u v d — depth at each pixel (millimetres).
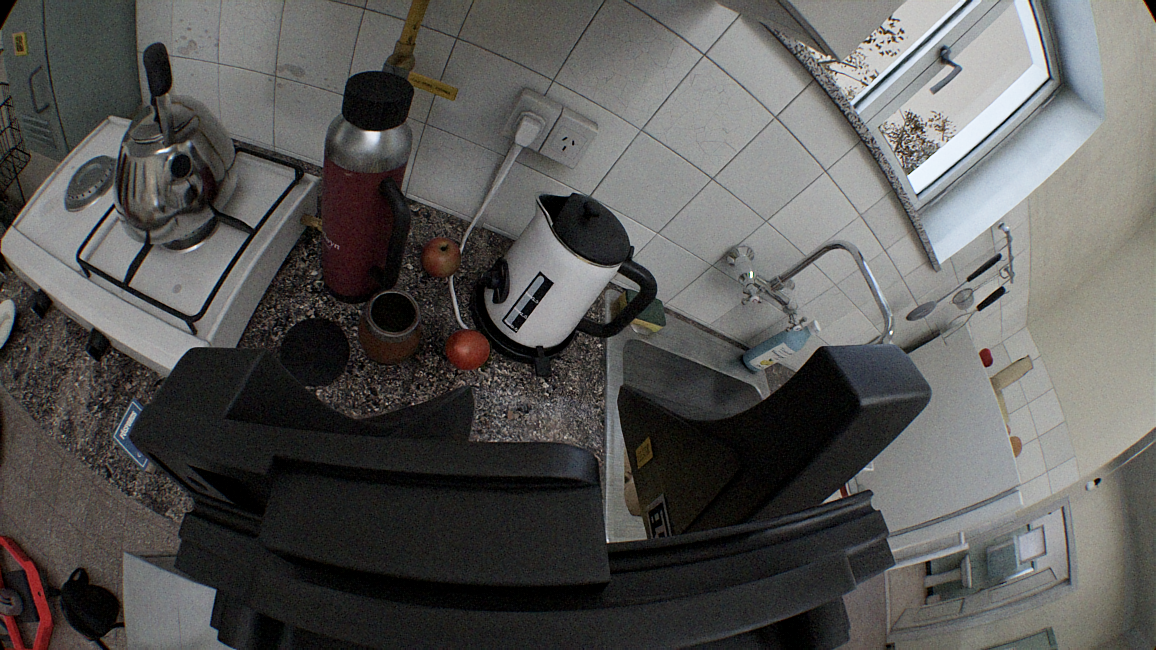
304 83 386
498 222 651
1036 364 684
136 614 99
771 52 359
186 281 256
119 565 338
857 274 693
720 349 858
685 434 83
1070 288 529
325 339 396
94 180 161
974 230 528
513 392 522
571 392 575
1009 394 785
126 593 103
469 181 574
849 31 129
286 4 267
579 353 622
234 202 325
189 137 191
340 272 389
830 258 665
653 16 345
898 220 549
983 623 1208
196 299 259
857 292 742
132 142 138
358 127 254
